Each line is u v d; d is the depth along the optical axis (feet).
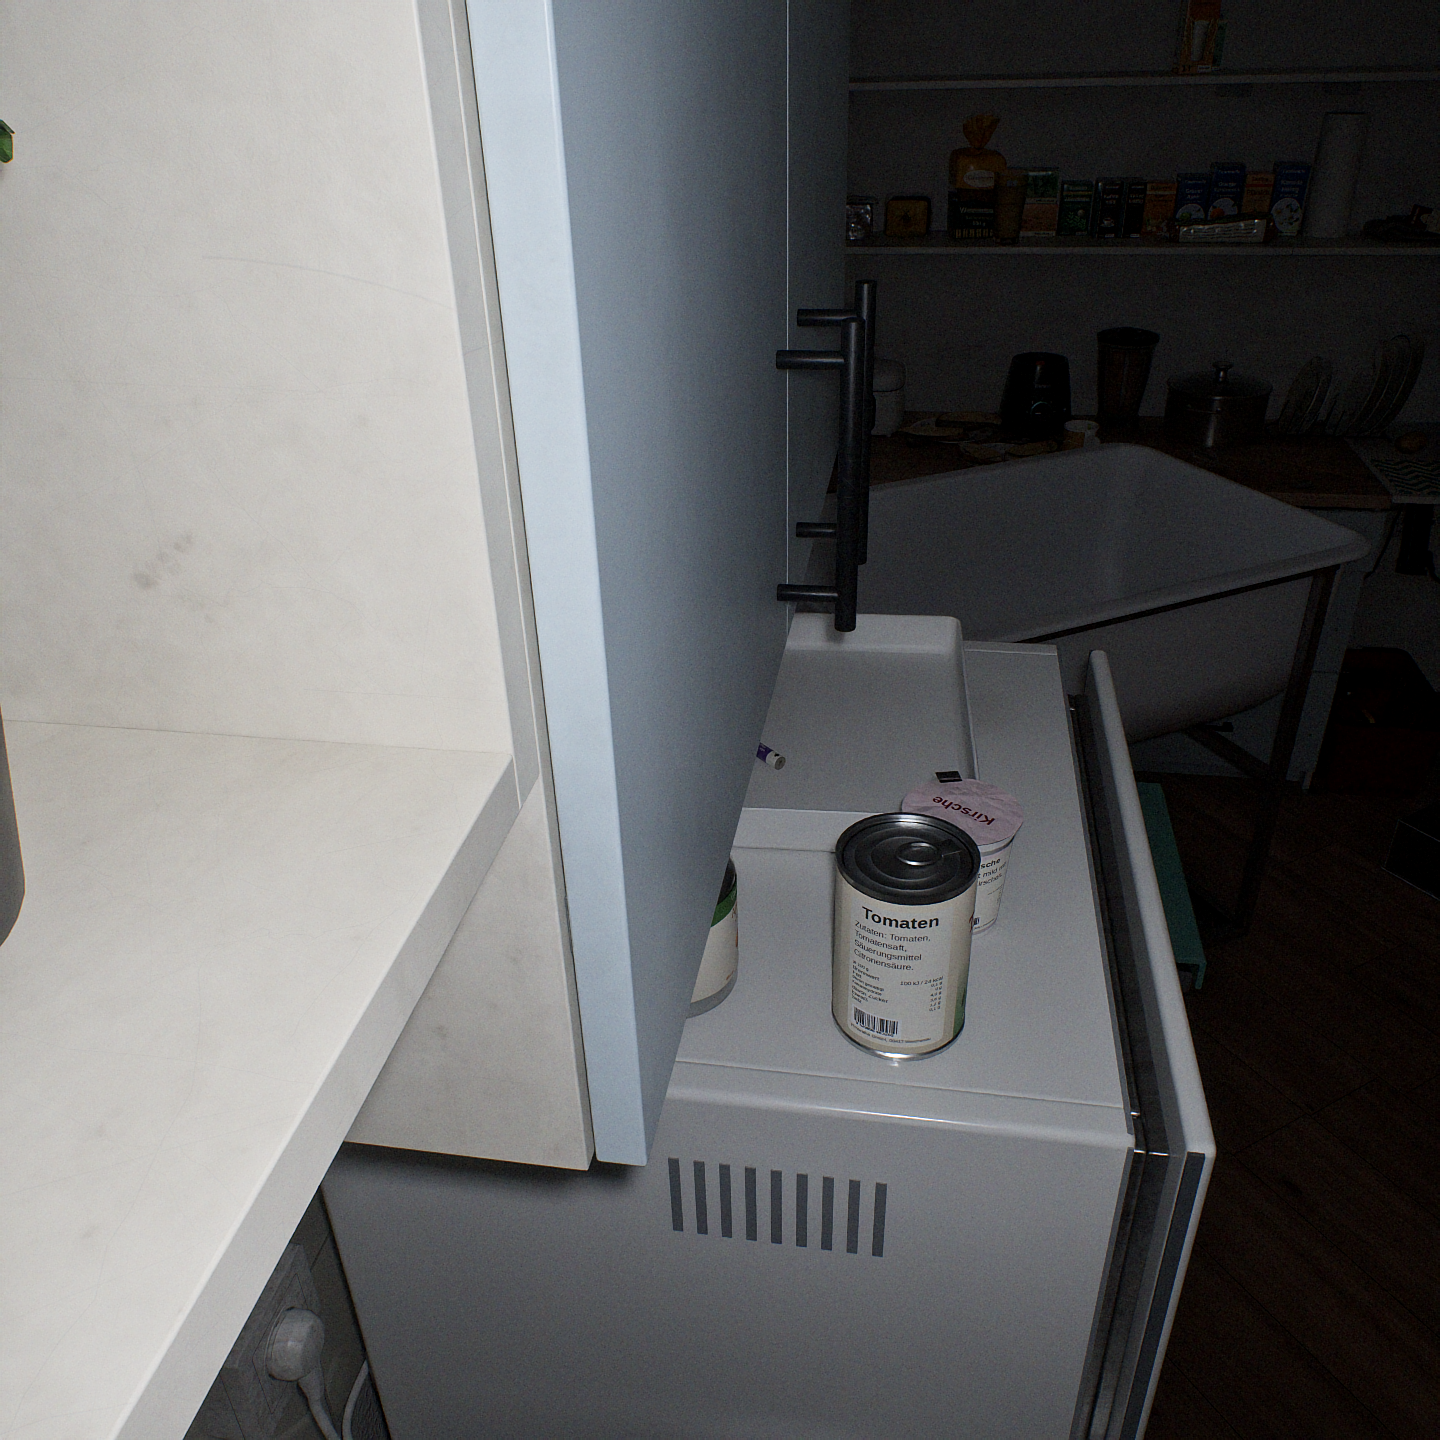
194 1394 0.605
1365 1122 7.438
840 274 3.212
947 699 3.243
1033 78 9.059
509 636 1.000
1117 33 9.440
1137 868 2.633
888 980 2.079
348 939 0.828
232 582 0.990
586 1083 1.341
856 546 2.174
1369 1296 6.456
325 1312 2.922
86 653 1.051
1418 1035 8.037
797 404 2.394
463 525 0.931
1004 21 9.523
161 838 0.936
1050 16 9.457
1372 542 9.179
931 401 11.070
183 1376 0.595
